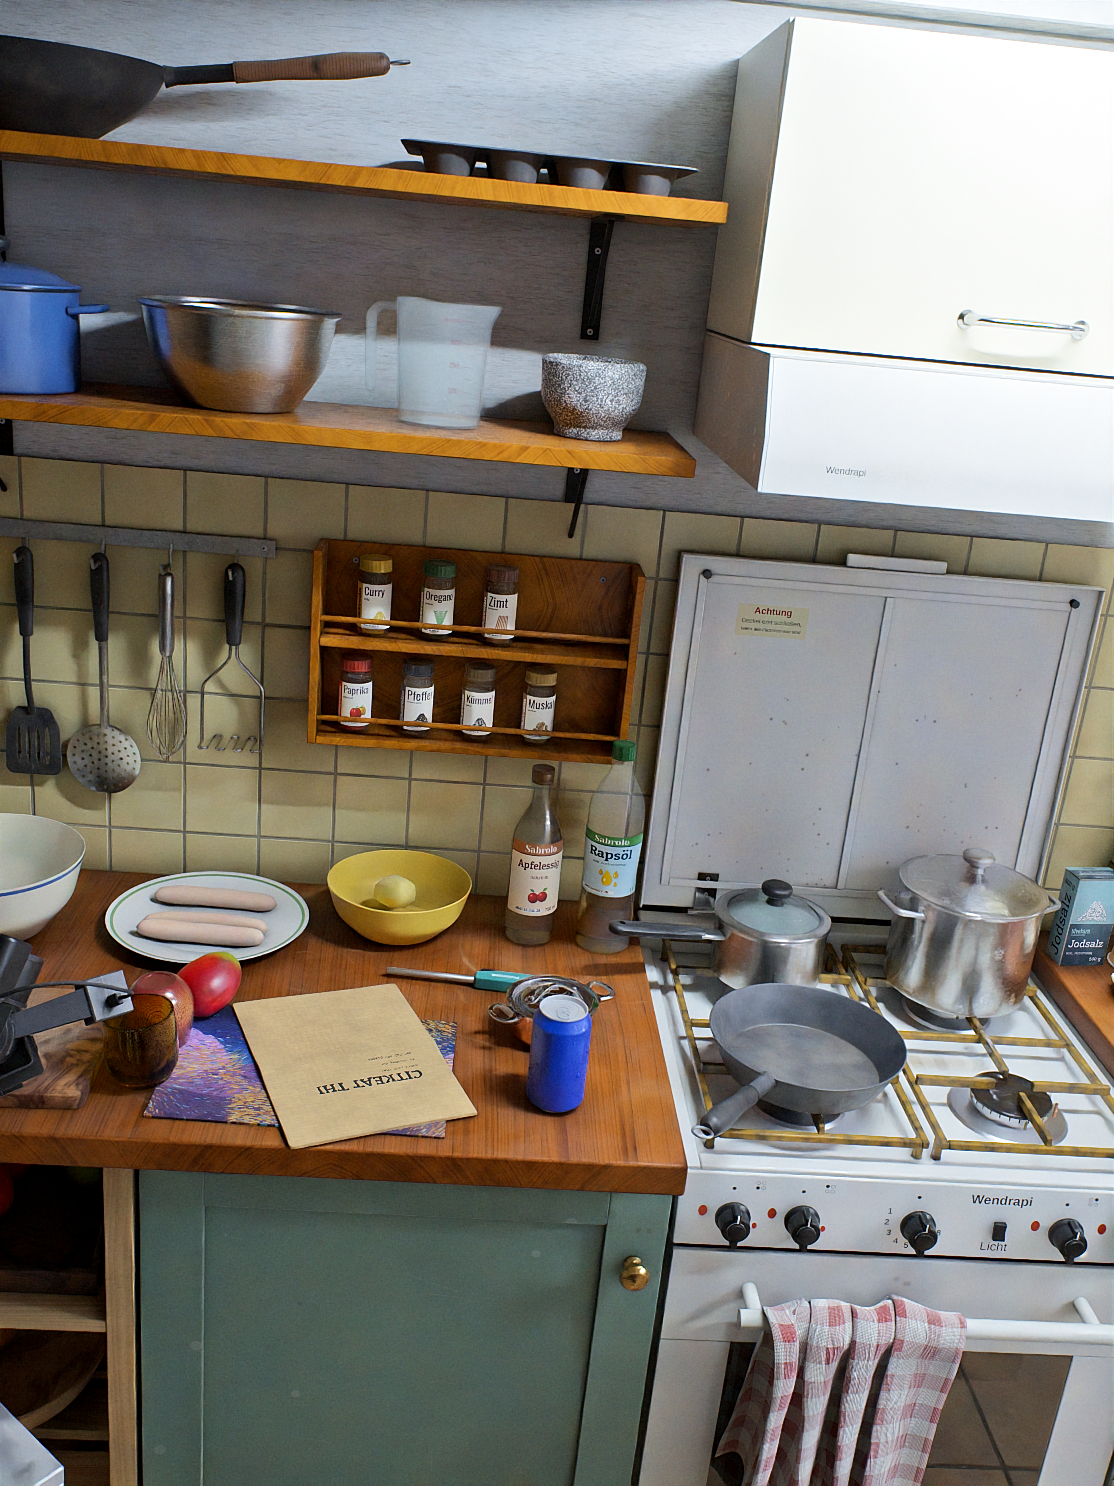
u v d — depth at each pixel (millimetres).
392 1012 1678
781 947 1788
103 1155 1417
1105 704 1969
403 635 1850
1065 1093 1746
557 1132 1488
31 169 1679
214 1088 1502
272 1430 1612
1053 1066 1806
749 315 1486
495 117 1681
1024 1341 1545
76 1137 1408
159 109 1663
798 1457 1542
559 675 1909
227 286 1735
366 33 1644
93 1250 1634
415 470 1823
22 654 1877
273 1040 1596
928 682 1919
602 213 1522
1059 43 1679
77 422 1531
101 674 1866
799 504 1860
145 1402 1580
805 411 1364
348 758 1948
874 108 1400
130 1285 1520
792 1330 1497
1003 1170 1565
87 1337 1817
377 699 1910
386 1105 1495
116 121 1504
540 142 1693
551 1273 1551
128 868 1992
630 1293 1556
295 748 1940
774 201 1427
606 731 1940
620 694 1888
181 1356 1559
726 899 1880
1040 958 2010
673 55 1666
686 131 1696
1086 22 1610
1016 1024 1903
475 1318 1569
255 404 1588
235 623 1837
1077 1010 1882
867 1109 1671
